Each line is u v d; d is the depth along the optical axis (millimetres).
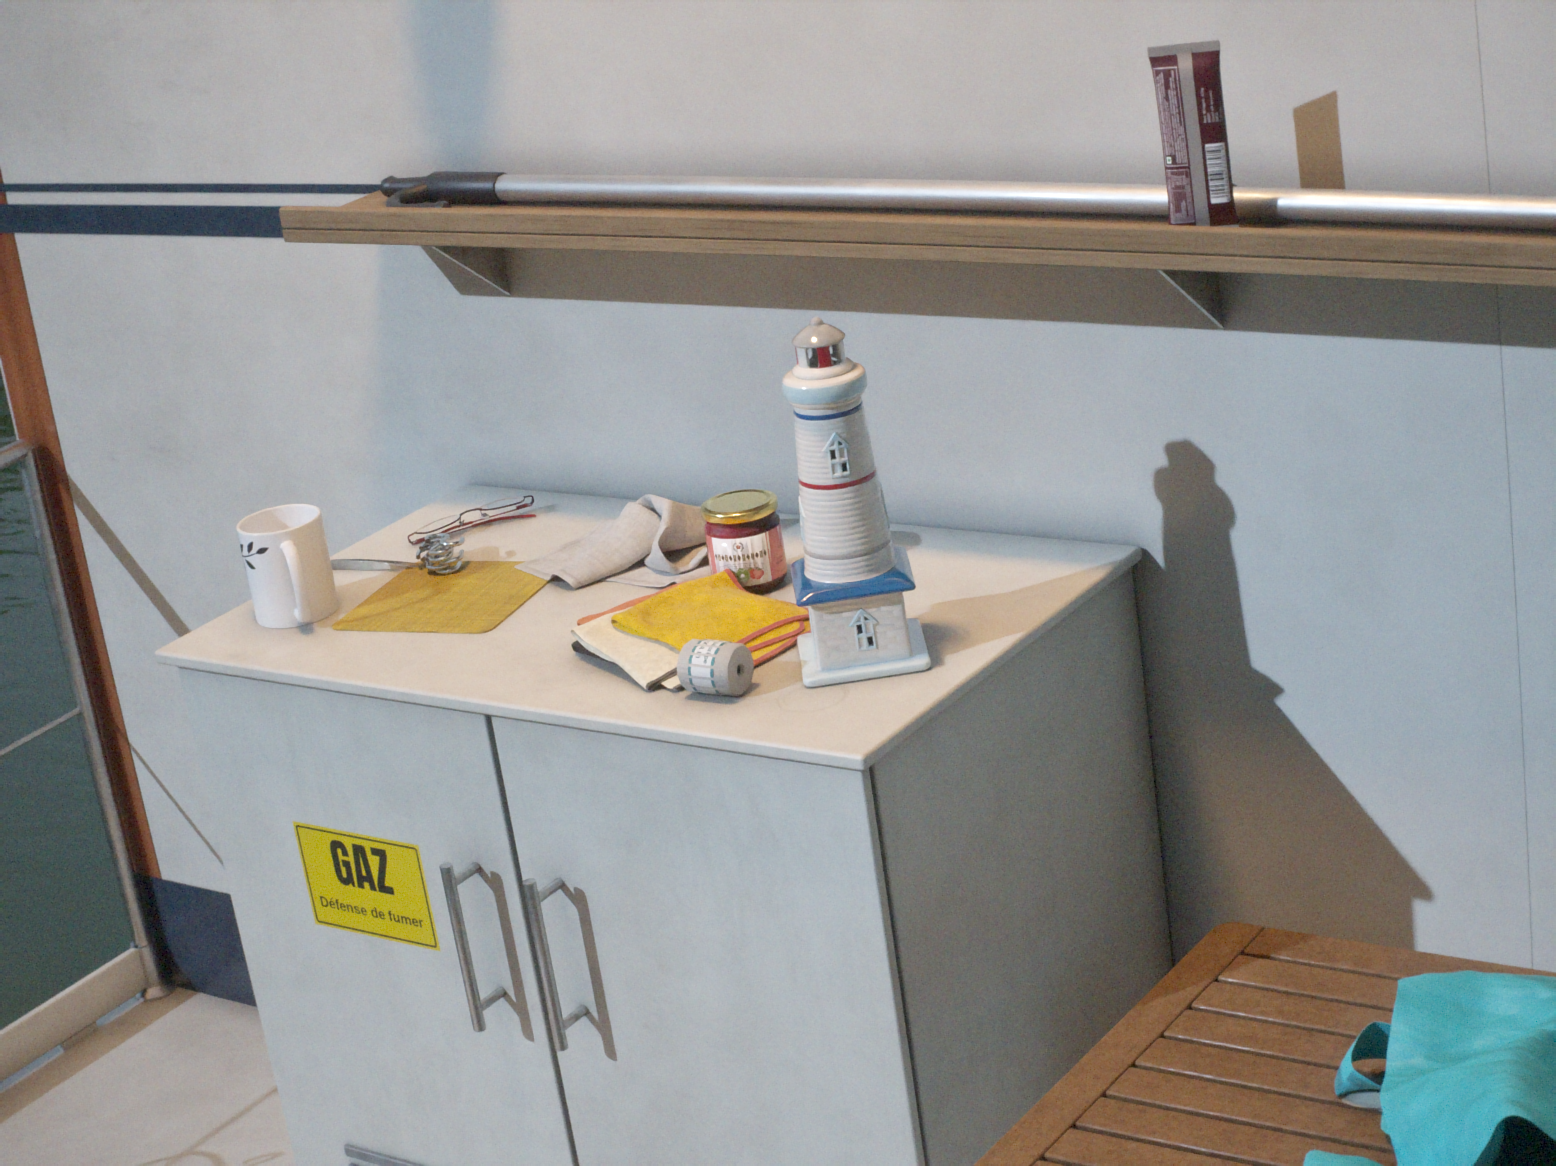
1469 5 2328
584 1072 2688
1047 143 2598
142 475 3445
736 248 2638
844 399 2423
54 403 3490
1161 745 2769
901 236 2534
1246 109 2476
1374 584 2577
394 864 2728
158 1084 3539
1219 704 2715
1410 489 2522
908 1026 2463
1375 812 2663
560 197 2852
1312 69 2428
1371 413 2516
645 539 2816
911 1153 2494
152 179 3253
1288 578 2624
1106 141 2564
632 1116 2674
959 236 2501
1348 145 2435
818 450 2441
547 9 2853
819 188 2678
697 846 2500
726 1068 2581
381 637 2741
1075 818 2662
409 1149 2878
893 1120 2491
